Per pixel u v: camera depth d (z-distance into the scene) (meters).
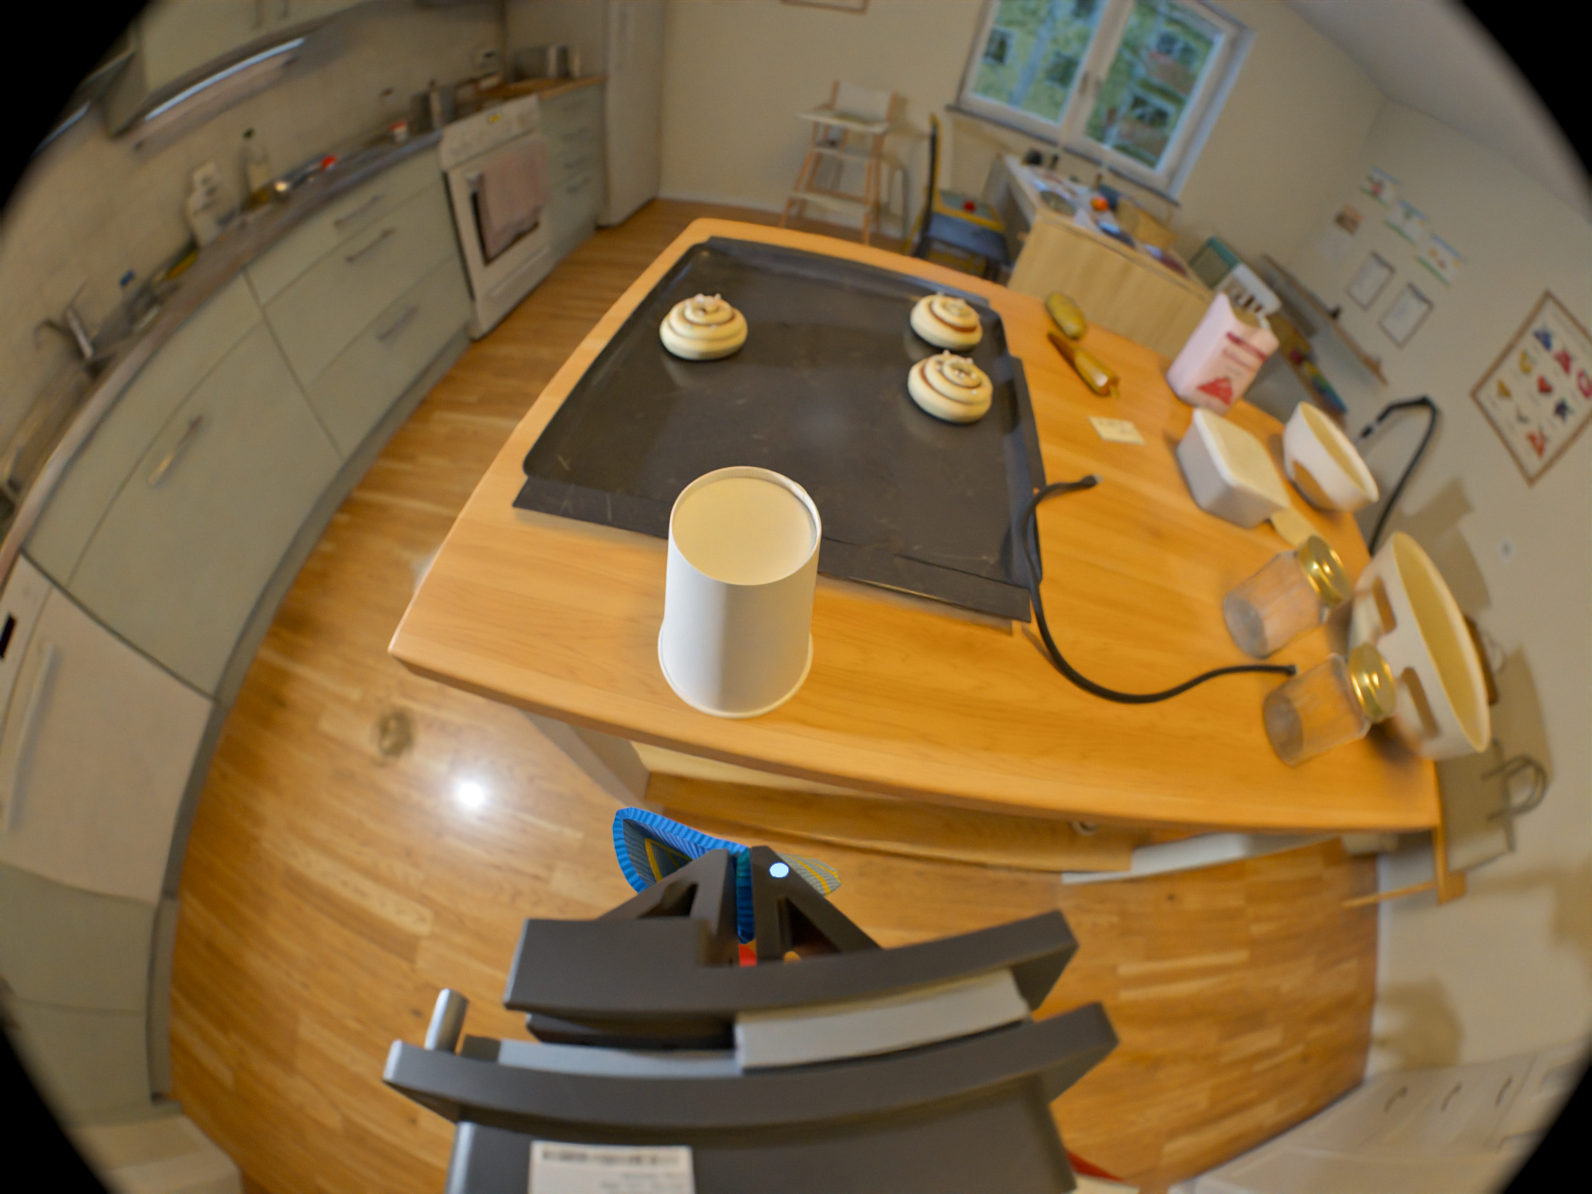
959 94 1.927
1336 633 0.417
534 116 1.265
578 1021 0.064
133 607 0.527
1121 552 0.397
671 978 0.064
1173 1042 0.896
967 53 1.706
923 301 0.480
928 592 0.320
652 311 0.451
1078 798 0.290
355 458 1.286
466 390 1.570
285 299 0.751
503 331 1.757
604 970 0.064
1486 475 0.869
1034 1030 0.053
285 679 1.001
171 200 0.394
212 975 0.572
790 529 0.216
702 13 1.559
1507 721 0.726
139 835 0.498
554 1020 0.063
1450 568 1.092
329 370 1.006
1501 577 0.816
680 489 0.351
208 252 0.548
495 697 0.287
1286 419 2.155
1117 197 1.695
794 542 0.214
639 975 0.064
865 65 1.788
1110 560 0.390
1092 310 1.649
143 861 0.493
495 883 0.919
